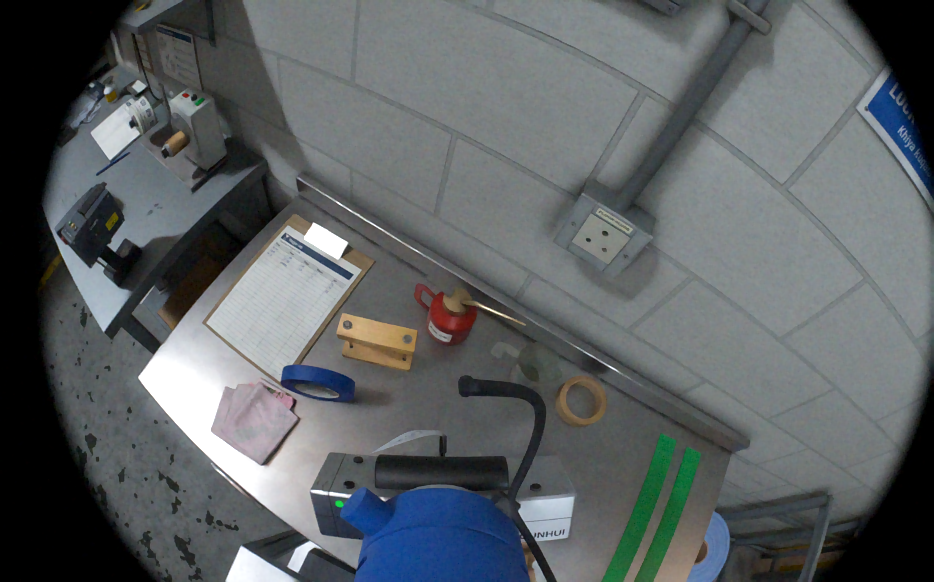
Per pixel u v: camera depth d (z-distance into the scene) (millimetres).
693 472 739
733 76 325
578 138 486
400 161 676
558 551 610
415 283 823
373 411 676
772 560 1303
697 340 637
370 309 772
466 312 715
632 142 452
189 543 961
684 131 405
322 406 656
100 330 1233
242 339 669
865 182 298
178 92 881
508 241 696
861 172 295
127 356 1241
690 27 312
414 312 791
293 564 981
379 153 685
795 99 298
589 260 570
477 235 724
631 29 348
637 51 364
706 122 381
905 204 270
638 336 709
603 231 525
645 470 725
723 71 314
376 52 519
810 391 563
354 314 759
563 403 740
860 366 457
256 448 562
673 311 619
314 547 1031
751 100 332
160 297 1228
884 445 517
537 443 155
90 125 801
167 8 397
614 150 473
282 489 560
